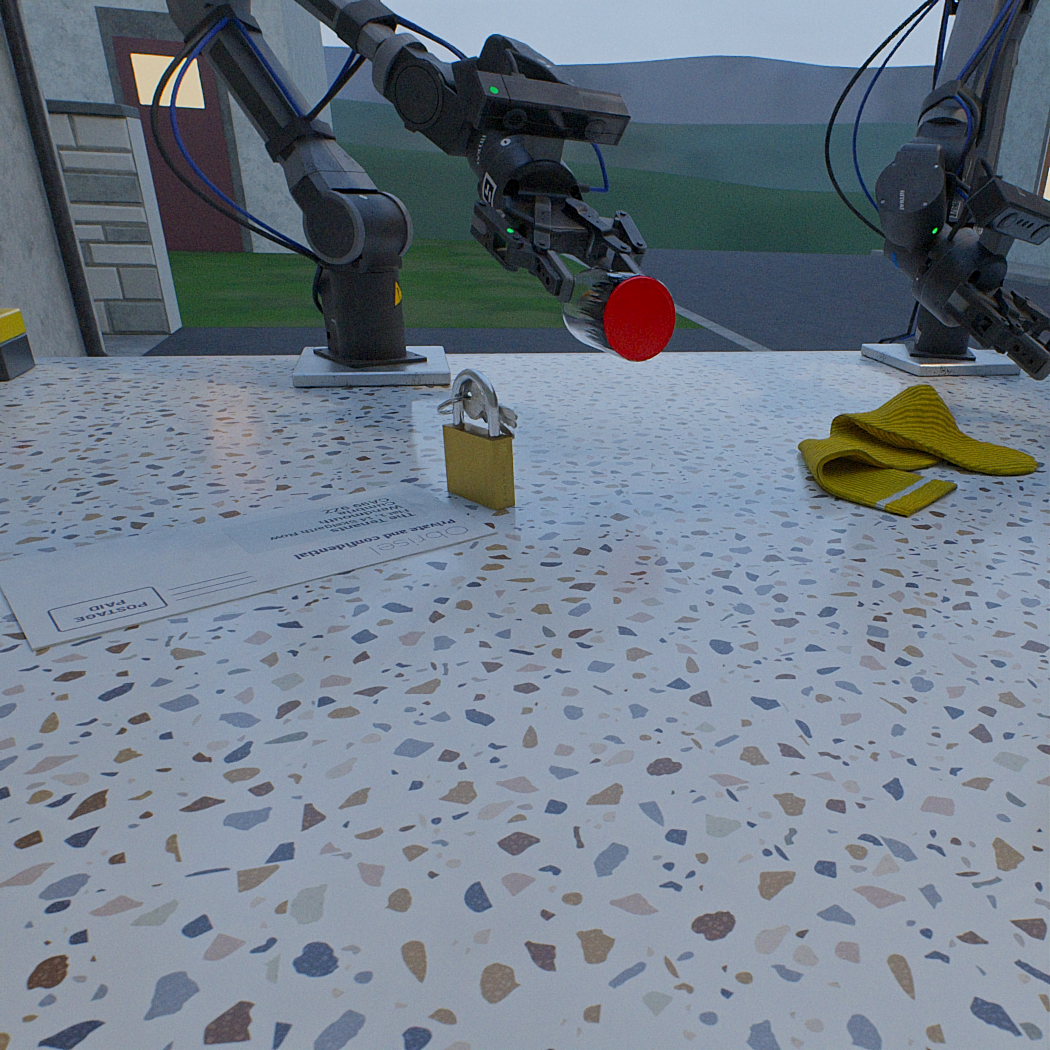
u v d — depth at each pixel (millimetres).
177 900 238
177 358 903
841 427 727
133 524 480
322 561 444
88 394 737
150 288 4891
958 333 1025
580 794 287
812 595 438
